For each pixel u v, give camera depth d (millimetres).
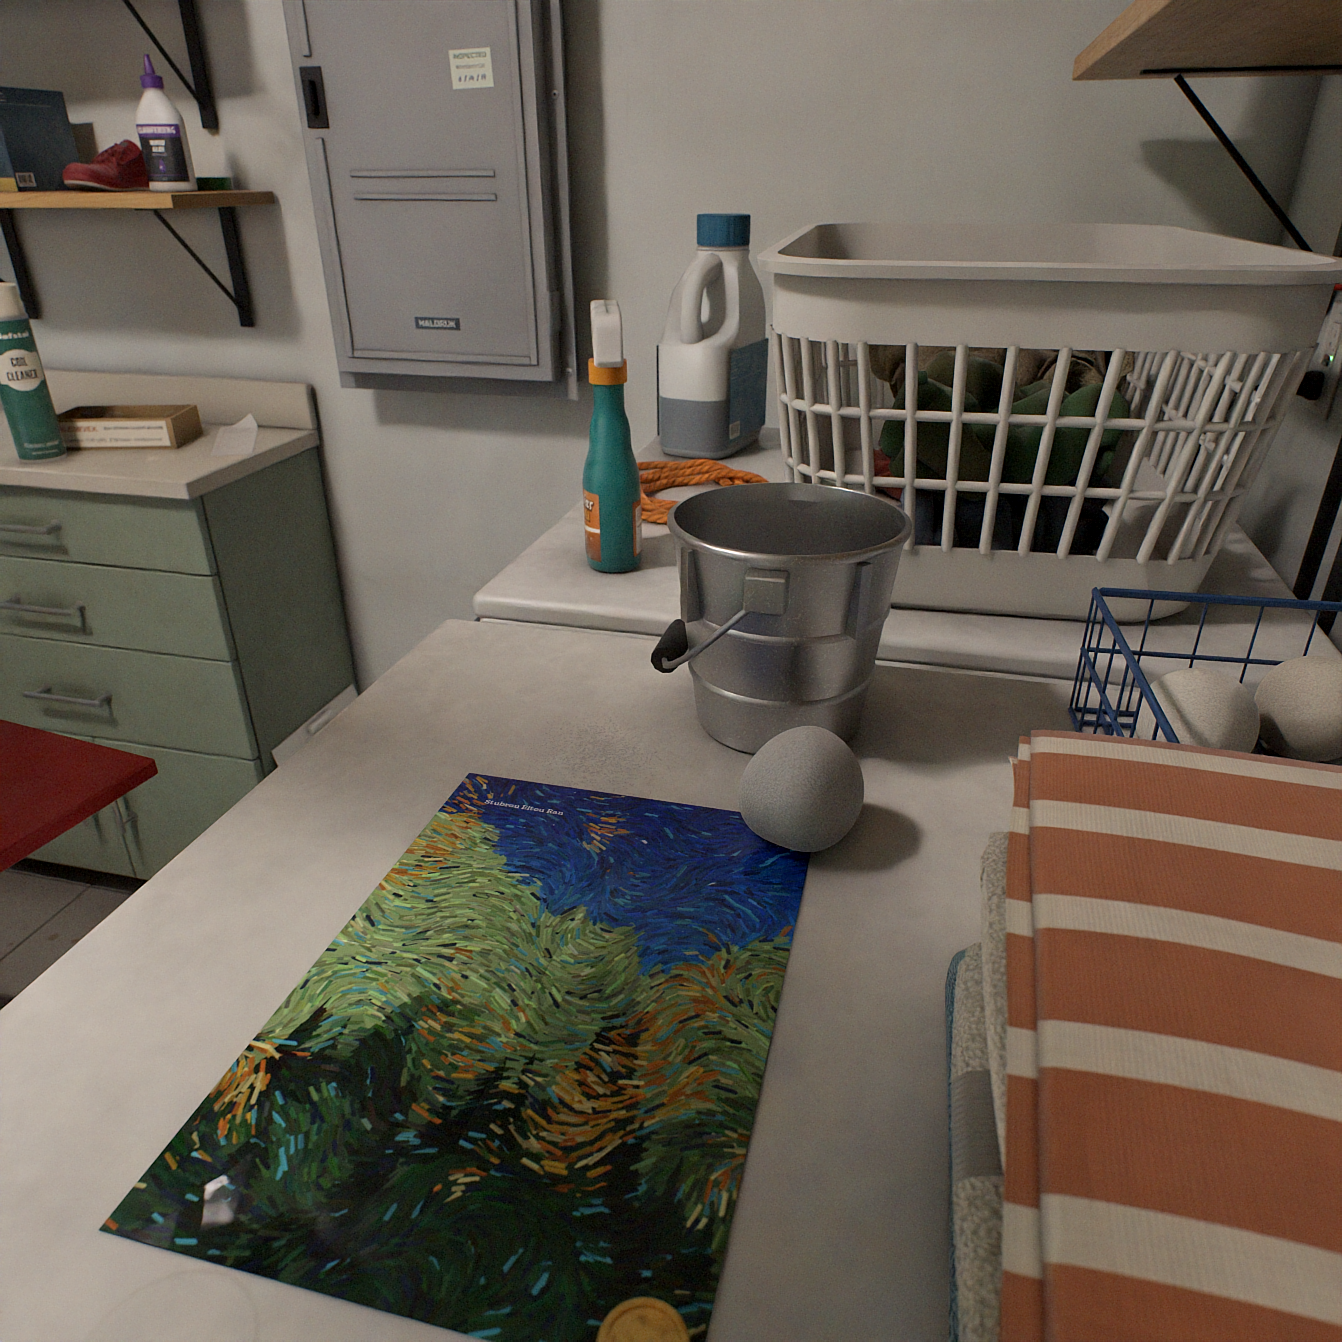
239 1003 430
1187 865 296
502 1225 338
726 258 1190
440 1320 310
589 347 1572
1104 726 636
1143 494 718
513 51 1299
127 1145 367
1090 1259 191
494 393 1560
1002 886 324
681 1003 428
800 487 651
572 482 1683
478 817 552
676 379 1199
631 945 461
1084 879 291
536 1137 369
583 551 943
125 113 1594
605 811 557
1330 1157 209
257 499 1624
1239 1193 201
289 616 1743
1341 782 337
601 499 857
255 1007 428
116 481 1477
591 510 867
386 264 1474
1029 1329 183
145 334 1763
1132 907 278
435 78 1342
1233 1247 191
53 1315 313
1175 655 629
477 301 1464
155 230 1670
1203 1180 204
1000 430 712
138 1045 410
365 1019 421
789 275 712
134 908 486
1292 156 1241
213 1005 429
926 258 1173
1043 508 850
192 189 1453
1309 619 795
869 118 1337
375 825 547
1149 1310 181
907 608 817
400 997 432
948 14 1265
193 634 1600
